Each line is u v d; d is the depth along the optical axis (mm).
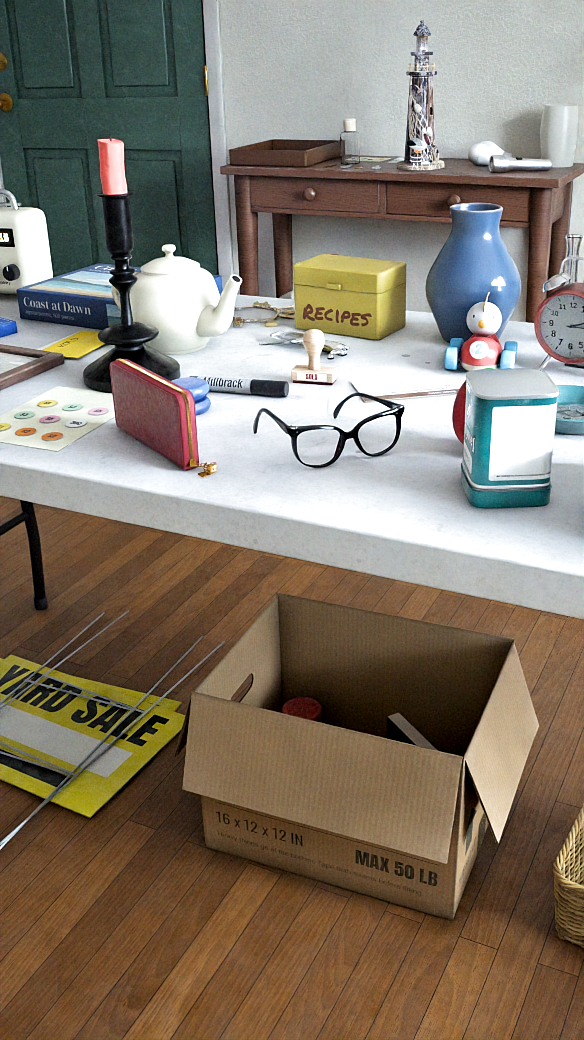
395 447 1117
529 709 1559
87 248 3707
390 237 3161
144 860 1567
